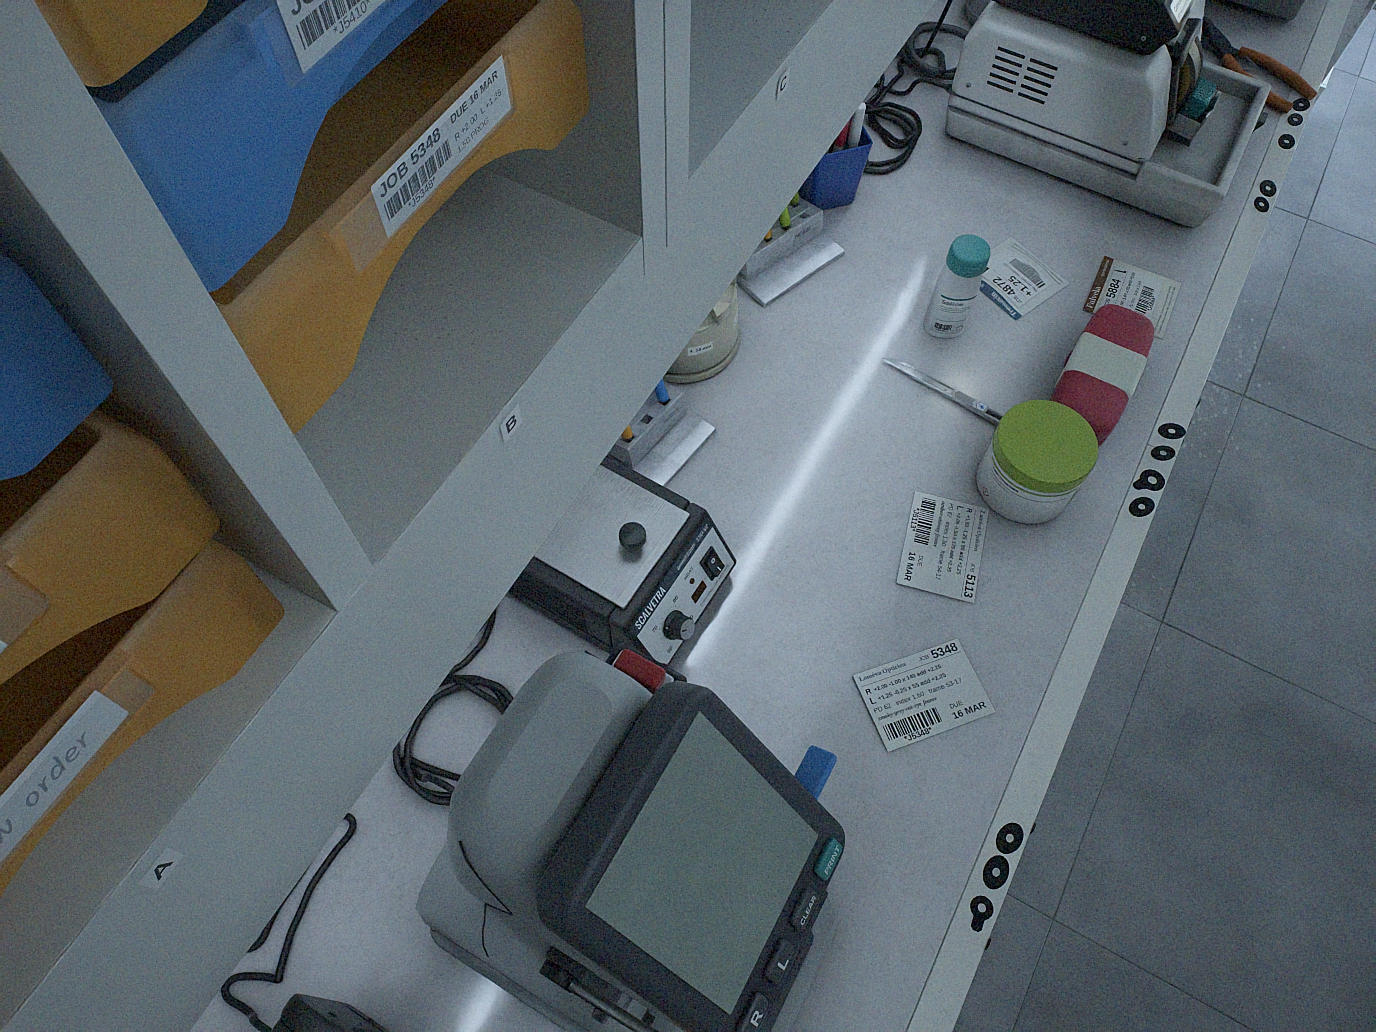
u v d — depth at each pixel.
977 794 0.815
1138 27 0.999
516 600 0.890
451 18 0.363
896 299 1.067
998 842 0.795
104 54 0.183
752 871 0.465
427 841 0.789
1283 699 1.824
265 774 0.346
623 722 0.443
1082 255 1.103
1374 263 2.348
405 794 0.806
